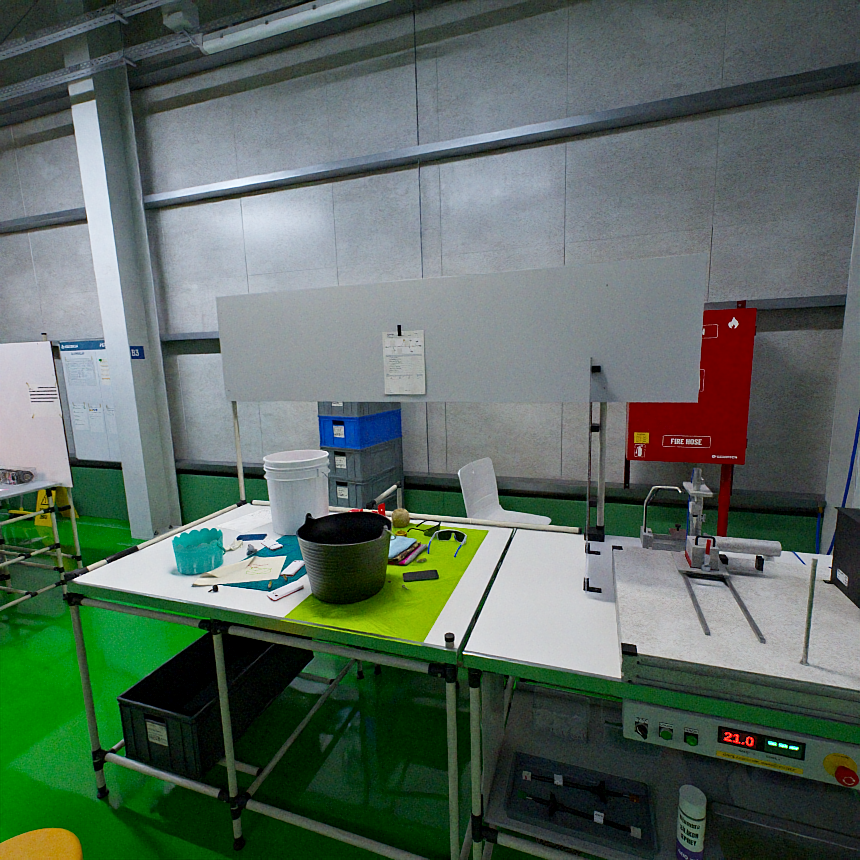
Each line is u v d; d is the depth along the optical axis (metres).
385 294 2.213
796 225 3.118
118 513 5.482
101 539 4.886
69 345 5.225
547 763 1.557
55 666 2.834
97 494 5.546
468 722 2.299
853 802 1.430
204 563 1.834
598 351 1.950
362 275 4.163
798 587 1.441
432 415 4.158
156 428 4.965
